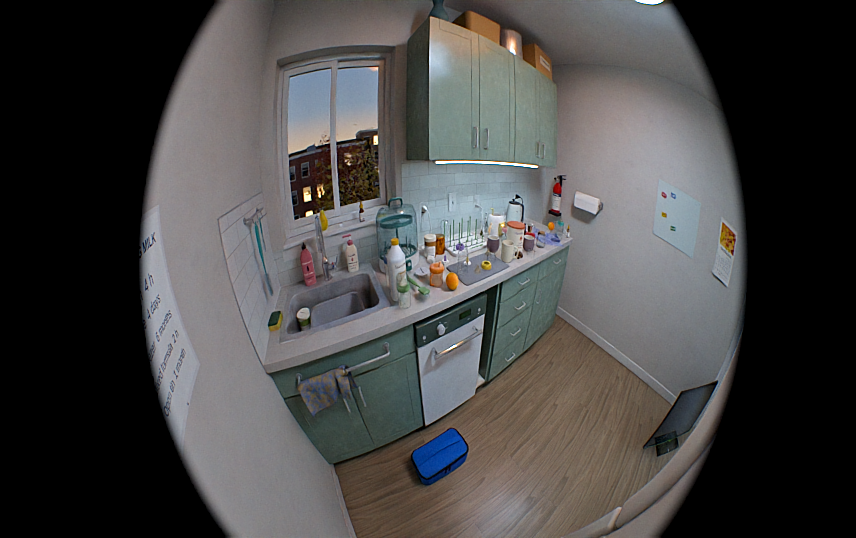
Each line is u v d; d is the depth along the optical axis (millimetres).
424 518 769
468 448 1074
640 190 1154
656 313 1099
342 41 778
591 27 711
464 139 1092
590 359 1657
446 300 972
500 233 1613
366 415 930
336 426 840
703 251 524
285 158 903
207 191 251
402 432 1138
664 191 898
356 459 1036
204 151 202
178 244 118
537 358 1803
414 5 893
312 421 747
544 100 1372
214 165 277
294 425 646
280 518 191
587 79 1324
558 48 1237
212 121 212
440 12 823
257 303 609
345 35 770
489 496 875
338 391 744
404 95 1117
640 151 1055
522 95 1228
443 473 976
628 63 791
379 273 1167
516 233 1322
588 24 700
